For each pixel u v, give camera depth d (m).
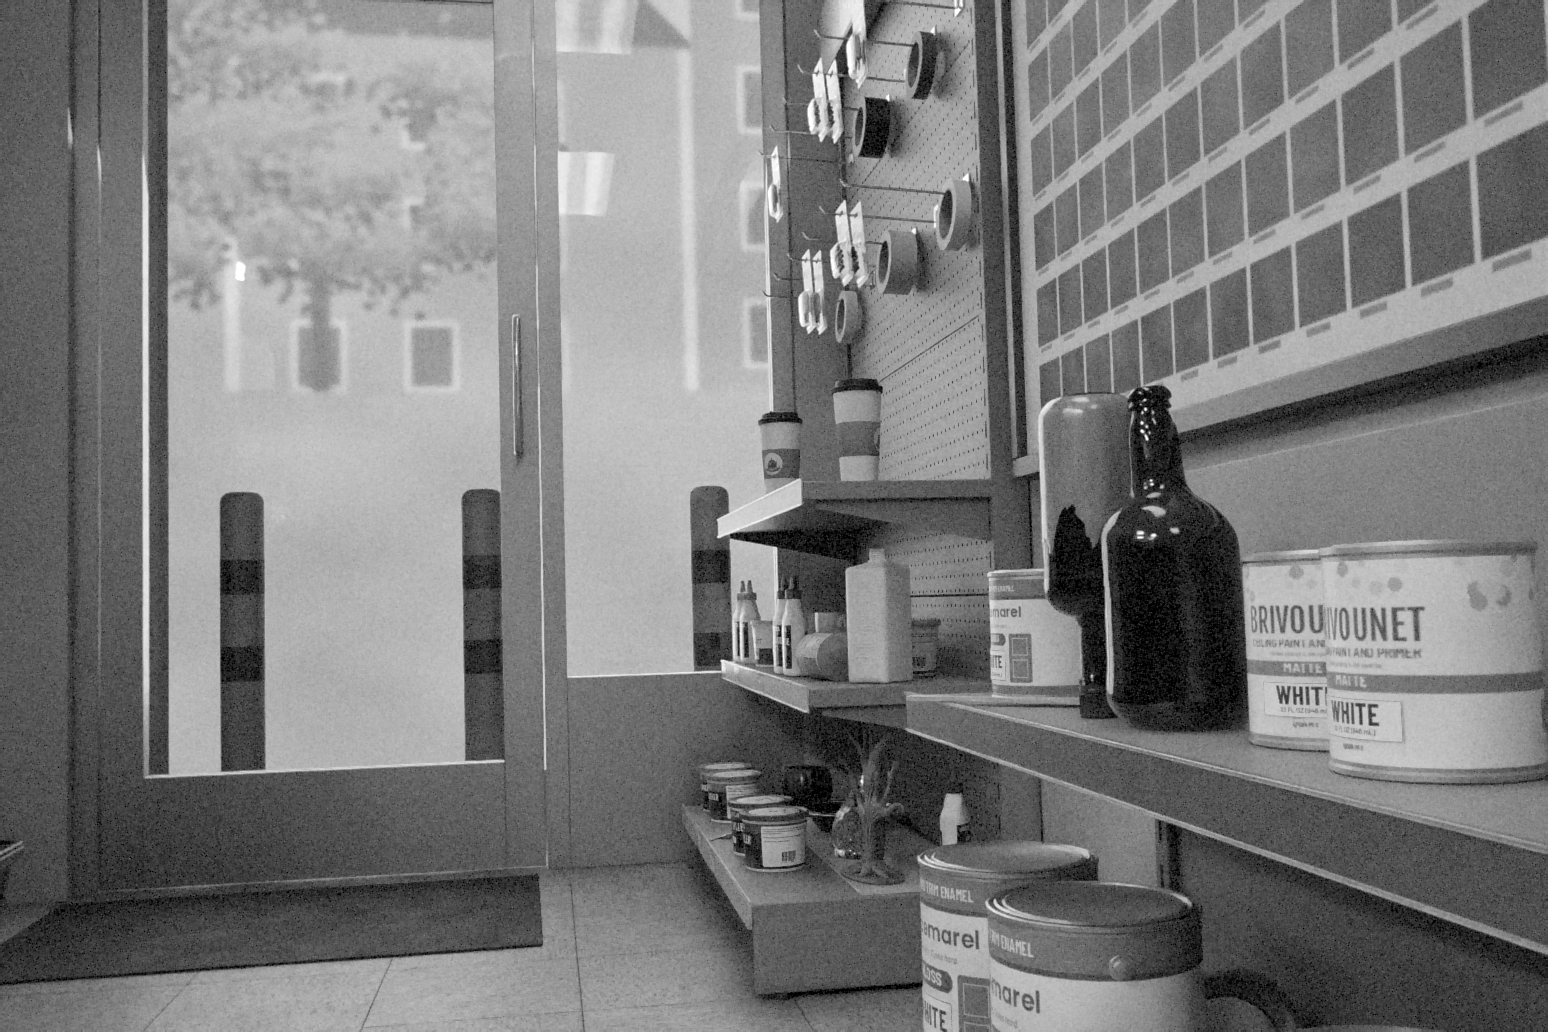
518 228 3.116
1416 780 0.698
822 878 2.176
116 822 2.903
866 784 2.171
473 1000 2.045
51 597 2.877
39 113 2.929
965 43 2.219
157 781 2.921
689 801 3.099
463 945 2.358
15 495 2.877
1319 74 1.261
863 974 2.023
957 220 2.168
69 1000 2.103
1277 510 1.213
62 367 2.907
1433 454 0.999
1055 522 1.100
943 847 1.348
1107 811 1.843
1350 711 0.728
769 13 3.238
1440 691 0.695
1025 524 2.105
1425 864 0.579
